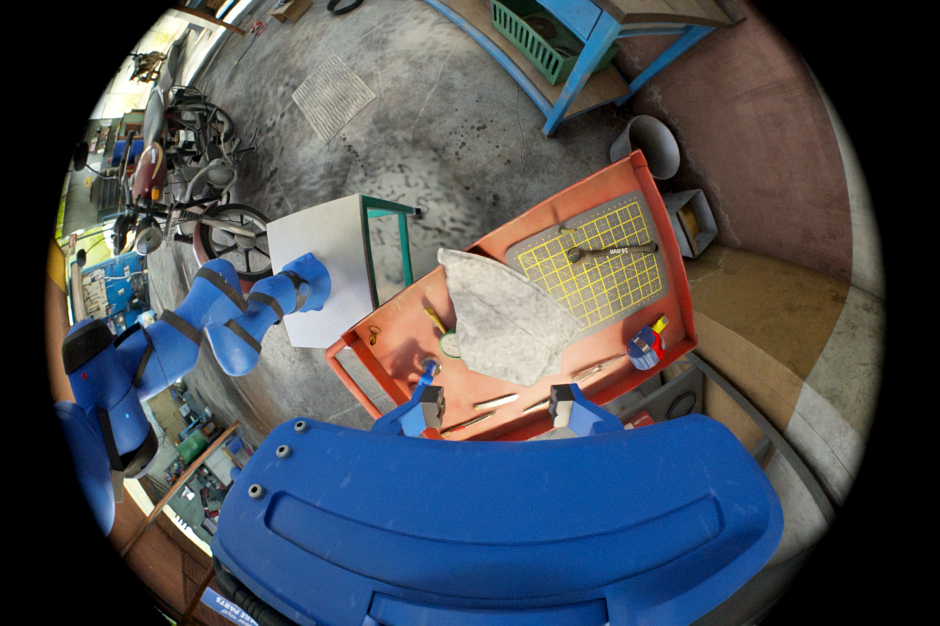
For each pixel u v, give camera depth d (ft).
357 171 3.393
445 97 2.848
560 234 1.236
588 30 0.762
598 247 1.228
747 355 1.151
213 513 4.628
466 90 2.774
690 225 2.546
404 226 3.002
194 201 1.978
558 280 1.323
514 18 1.400
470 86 2.740
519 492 0.184
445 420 1.779
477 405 1.667
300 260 2.048
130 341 0.344
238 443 7.484
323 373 4.921
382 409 5.027
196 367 6.505
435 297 1.452
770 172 0.768
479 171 3.250
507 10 1.321
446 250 1.141
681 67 0.989
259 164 3.385
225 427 7.805
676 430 0.201
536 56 1.996
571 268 1.290
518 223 1.255
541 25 1.722
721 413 1.731
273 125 3.058
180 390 7.173
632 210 1.121
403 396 1.701
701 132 1.480
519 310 1.343
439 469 0.217
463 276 1.343
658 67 1.207
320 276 1.997
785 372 0.645
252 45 1.924
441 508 0.174
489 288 1.369
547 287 1.344
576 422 0.338
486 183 3.303
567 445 0.230
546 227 1.242
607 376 1.504
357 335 1.609
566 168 3.066
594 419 0.300
